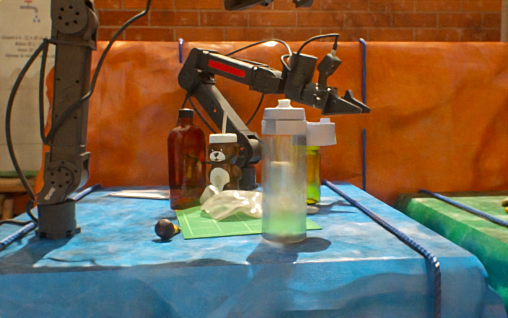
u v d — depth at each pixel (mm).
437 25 2423
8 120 779
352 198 1104
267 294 666
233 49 1486
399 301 691
